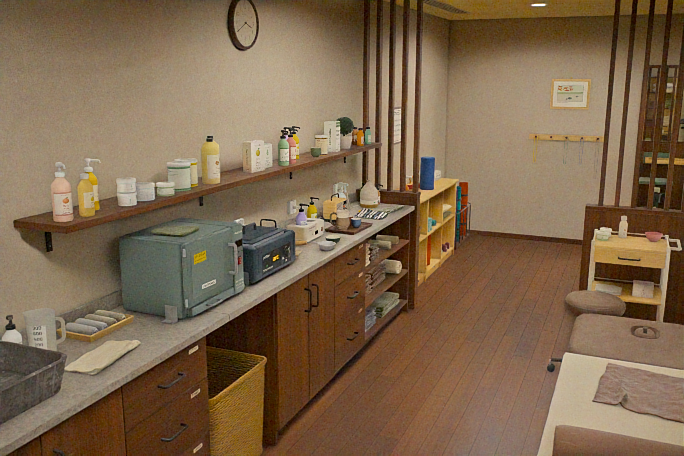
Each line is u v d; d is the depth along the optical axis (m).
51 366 2.090
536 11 6.607
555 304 5.617
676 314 4.709
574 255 7.143
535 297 5.792
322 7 4.609
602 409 2.677
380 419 3.738
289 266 3.589
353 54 5.178
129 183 2.669
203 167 3.210
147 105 3.042
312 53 4.529
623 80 7.096
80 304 2.767
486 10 6.517
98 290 2.856
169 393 2.557
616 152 7.259
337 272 3.977
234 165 3.754
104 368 2.341
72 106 2.637
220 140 3.605
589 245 4.846
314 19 4.512
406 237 5.313
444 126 7.857
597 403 2.724
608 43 7.084
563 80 7.310
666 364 3.112
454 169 7.985
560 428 2.263
